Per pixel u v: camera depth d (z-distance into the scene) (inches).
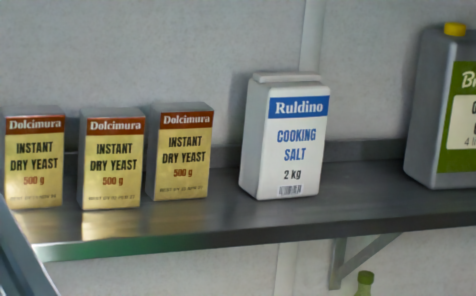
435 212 65.90
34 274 9.52
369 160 75.24
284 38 70.15
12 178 58.87
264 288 76.20
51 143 59.21
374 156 75.38
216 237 59.78
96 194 60.54
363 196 67.60
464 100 68.15
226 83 69.51
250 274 75.30
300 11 69.97
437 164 69.10
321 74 72.23
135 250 57.94
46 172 59.63
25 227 57.47
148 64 66.83
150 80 67.25
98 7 64.25
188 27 67.10
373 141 74.92
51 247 55.82
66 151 65.97
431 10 74.17
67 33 64.00
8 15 62.15
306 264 77.02
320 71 72.12
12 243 10.15
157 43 66.60
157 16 66.00
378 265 79.81
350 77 73.26
